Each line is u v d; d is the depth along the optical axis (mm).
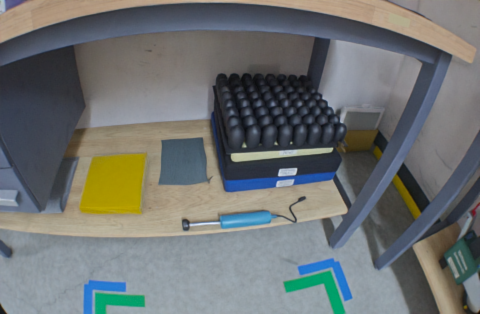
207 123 1129
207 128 1103
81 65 893
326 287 832
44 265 723
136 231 706
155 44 926
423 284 802
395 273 863
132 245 893
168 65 1003
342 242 912
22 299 567
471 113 757
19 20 190
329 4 276
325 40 940
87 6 219
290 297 803
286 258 926
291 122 799
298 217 805
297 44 1041
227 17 319
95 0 218
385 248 962
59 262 757
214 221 741
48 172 591
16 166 423
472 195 694
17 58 262
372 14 289
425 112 505
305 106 847
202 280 830
